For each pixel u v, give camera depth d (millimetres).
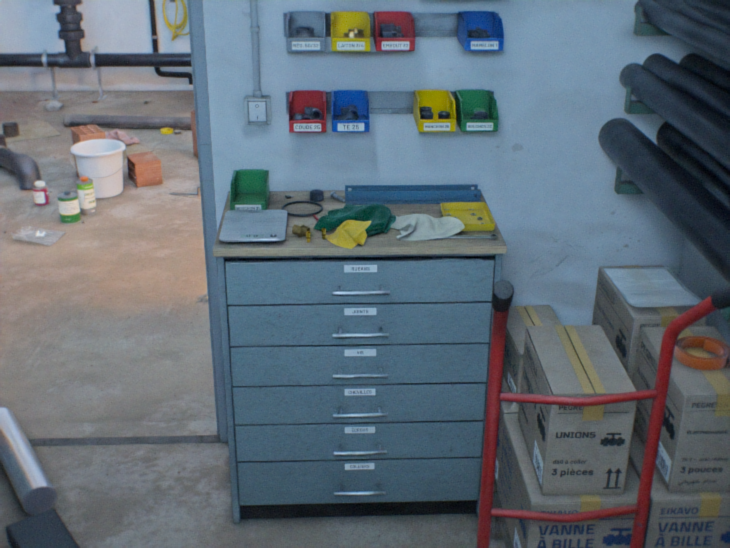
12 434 3019
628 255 2939
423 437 2666
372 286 2462
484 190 2828
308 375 2565
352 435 2652
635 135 2538
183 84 7755
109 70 7680
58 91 7706
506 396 1815
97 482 2957
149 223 5006
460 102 2575
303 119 2603
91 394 3434
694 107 2080
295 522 2789
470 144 2767
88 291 4232
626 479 2331
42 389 3463
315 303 2476
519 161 2795
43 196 5207
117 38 7578
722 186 2286
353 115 2596
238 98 2679
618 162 2550
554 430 2192
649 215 2886
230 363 2562
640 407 2482
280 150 2748
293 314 2486
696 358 2268
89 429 3227
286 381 2570
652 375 2387
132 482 2959
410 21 2550
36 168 5466
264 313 2481
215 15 2581
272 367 2549
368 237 2461
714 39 1920
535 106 2728
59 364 3632
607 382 2198
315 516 2809
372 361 2556
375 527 2771
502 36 2475
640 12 2316
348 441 2660
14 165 5469
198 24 2589
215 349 3012
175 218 5076
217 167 2761
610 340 2738
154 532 2743
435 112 2704
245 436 2638
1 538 2714
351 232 2434
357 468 2699
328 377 2570
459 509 2822
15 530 2650
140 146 6275
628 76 2459
